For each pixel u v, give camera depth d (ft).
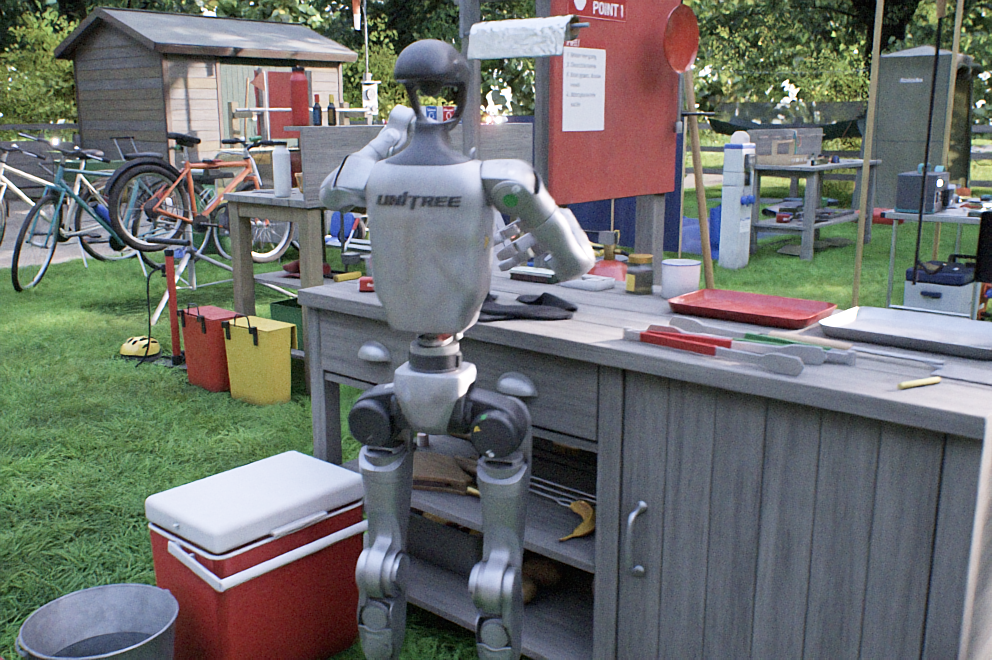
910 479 4.688
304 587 6.851
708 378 5.217
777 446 5.120
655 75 9.834
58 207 21.615
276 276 14.788
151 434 11.819
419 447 8.206
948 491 4.563
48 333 17.170
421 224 5.227
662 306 6.791
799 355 5.250
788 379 4.934
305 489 6.862
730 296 6.927
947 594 4.650
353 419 5.721
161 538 6.660
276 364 13.165
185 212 18.730
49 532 8.961
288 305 15.082
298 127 12.958
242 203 14.190
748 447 5.234
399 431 5.782
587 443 5.956
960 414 4.395
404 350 6.876
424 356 5.486
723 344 5.486
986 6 45.606
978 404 4.509
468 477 7.215
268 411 12.721
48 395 13.353
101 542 8.924
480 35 7.790
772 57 55.316
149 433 11.774
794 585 5.195
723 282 22.886
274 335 13.048
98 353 15.761
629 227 27.050
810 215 25.607
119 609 6.586
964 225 33.568
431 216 5.200
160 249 18.448
